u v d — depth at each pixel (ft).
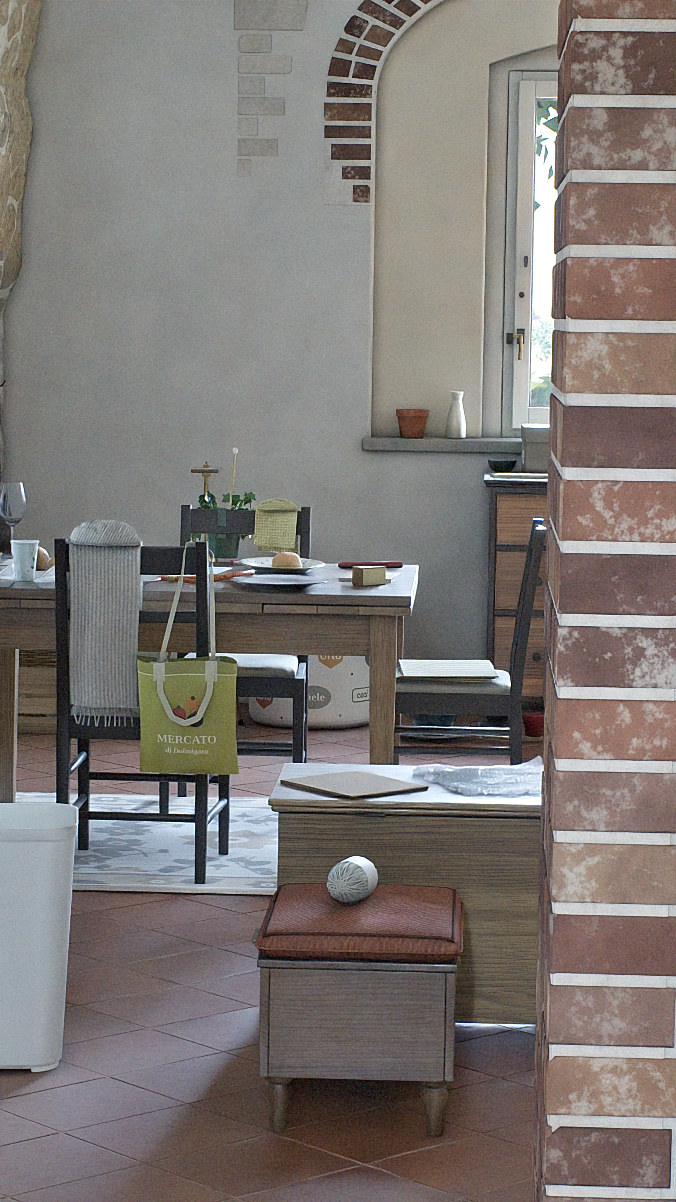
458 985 19.105
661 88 9.151
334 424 35.742
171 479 35.912
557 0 35.464
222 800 25.643
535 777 20.085
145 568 24.152
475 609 35.892
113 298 35.716
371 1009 17.024
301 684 27.300
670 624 9.338
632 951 9.445
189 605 25.073
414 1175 16.382
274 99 35.359
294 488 35.848
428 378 36.019
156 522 35.977
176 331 35.720
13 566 25.461
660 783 9.381
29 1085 18.160
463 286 35.880
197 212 35.557
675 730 9.359
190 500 35.928
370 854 19.044
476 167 35.722
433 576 35.875
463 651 35.953
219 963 21.639
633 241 9.209
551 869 9.442
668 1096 9.488
